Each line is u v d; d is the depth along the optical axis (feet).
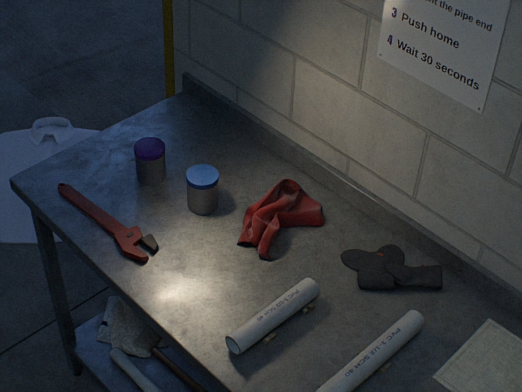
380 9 5.199
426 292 5.641
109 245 5.871
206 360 5.114
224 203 6.279
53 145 11.348
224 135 6.950
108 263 5.731
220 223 6.104
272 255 5.867
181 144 6.830
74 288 9.315
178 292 5.552
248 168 6.620
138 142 6.304
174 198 6.300
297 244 5.965
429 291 5.649
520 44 4.483
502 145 4.954
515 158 4.920
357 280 5.636
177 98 7.355
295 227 6.105
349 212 6.259
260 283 5.651
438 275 5.702
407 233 5.975
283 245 5.951
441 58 4.996
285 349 5.210
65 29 13.956
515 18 4.422
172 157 6.690
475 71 4.834
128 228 6.018
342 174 6.310
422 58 5.120
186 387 7.576
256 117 6.846
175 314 5.398
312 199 6.348
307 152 6.505
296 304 5.360
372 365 4.982
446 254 5.748
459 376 5.070
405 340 5.177
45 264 7.084
